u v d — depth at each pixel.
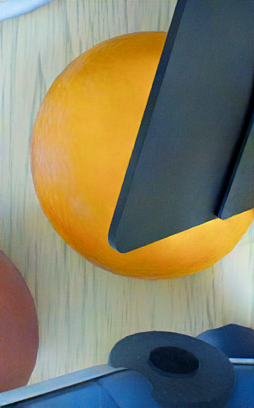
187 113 0.123
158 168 0.123
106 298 0.263
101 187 0.215
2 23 0.270
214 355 0.104
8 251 0.284
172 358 0.102
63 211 0.226
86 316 0.269
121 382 0.094
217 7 0.116
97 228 0.221
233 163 0.146
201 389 0.097
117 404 0.092
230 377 0.100
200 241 0.221
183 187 0.134
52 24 0.258
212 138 0.134
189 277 0.244
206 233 0.219
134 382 0.095
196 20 0.113
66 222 0.228
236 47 0.127
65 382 0.094
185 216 0.139
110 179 0.213
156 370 0.099
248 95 0.139
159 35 0.229
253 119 0.141
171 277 0.236
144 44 0.223
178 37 0.111
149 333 0.107
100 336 0.267
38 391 0.091
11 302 0.248
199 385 0.097
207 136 0.132
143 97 0.212
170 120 0.120
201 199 0.142
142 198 0.124
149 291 0.253
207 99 0.127
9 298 0.248
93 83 0.219
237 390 0.099
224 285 0.238
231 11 0.120
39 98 0.266
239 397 0.099
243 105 0.139
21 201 0.277
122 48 0.224
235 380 0.100
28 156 0.272
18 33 0.267
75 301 0.270
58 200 0.226
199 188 0.139
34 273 0.278
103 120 0.214
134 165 0.118
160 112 0.116
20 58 0.268
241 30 0.126
